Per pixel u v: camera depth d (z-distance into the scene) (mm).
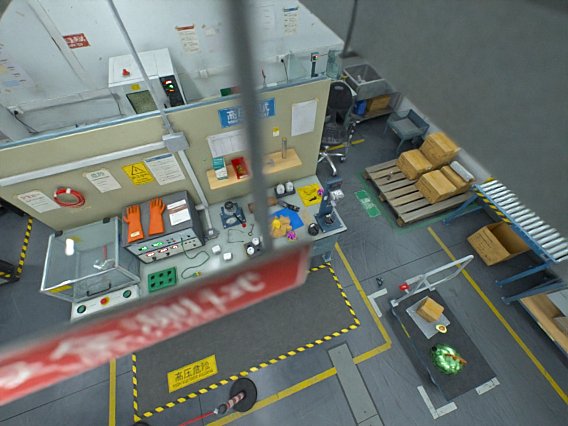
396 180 3617
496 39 329
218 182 1983
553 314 2406
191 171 1966
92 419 2161
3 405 2221
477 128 386
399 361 2375
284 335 2505
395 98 4227
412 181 3424
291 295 2722
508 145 353
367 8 528
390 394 2236
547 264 2243
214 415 2168
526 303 2465
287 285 465
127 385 2293
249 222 2320
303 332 2518
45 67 2619
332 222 2236
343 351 2425
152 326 367
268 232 279
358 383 2282
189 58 3020
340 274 2852
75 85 2838
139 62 1259
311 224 2223
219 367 2359
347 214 3302
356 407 2186
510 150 352
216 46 3015
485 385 2264
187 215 1943
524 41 303
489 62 344
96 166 1670
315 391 2254
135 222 1894
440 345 2213
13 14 2245
